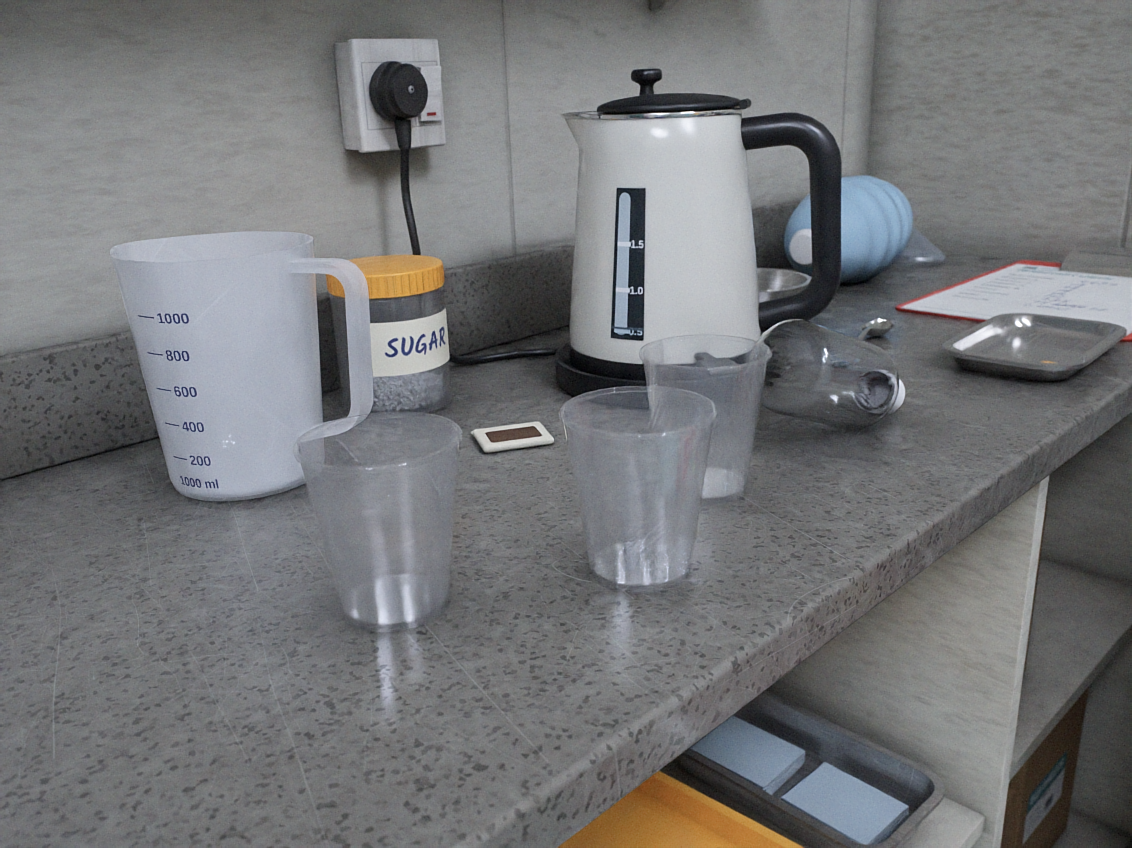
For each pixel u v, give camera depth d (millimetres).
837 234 752
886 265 1149
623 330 749
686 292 735
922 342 906
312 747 381
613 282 746
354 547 545
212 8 708
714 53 1111
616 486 613
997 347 866
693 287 735
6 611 491
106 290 697
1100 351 793
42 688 426
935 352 872
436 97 818
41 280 666
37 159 649
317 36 770
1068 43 1179
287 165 774
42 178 653
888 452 650
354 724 394
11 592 510
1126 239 1190
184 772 370
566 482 622
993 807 862
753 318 774
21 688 427
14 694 422
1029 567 783
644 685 412
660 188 718
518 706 401
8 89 629
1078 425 698
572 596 485
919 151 1338
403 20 821
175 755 379
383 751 377
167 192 713
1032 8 1196
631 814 883
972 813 874
